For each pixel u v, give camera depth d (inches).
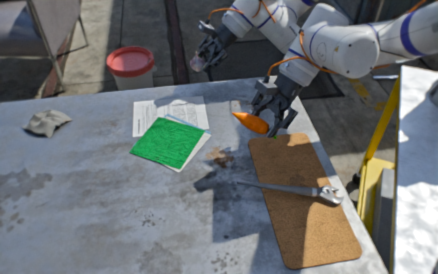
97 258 31.95
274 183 37.83
